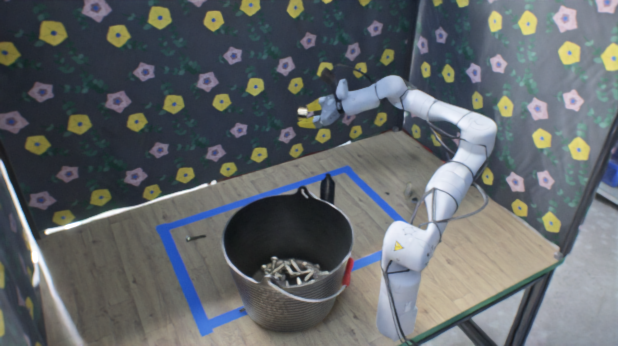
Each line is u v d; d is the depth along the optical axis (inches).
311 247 57.11
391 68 76.75
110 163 61.33
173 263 57.80
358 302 53.89
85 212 62.92
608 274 99.91
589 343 86.59
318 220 55.25
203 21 58.18
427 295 54.92
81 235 61.19
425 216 65.75
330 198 61.38
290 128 72.57
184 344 49.12
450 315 52.80
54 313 51.71
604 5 48.76
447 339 86.52
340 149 78.33
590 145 54.00
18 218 55.81
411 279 46.31
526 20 57.02
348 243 50.77
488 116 66.05
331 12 66.21
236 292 54.58
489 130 52.39
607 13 48.75
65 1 49.98
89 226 62.53
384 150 78.42
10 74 50.72
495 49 61.81
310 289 45.30
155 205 66.16
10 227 50.62
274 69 65.99
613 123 49.90
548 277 62.30
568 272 100.08
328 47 68.83
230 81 63.81
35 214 60.01
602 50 50.20
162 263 57.77
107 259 58.06
